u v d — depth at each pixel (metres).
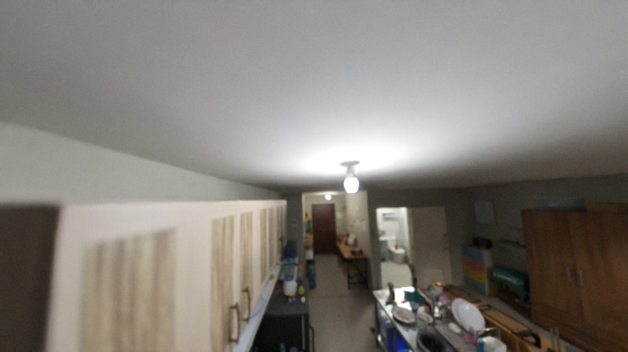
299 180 1.177
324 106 0.244
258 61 0.157
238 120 0.276
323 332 2.108
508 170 0.966
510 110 0.250
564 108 0.234
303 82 0.191
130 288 0.205
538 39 0.125
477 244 2.936
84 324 0.150
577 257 1.483
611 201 1.470
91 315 0.158
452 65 0.163
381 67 0.169
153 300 0.238
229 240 0.506
